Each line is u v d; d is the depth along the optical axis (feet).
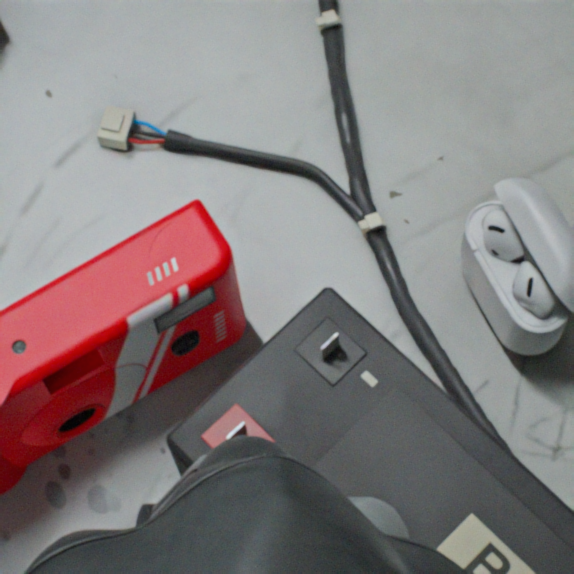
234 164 1.838
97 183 1.837
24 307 1.554
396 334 1.745
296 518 0.833
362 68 1.881
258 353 1.416
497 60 1.877
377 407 1.388
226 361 1.742
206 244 1.571
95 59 1.904
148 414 1.722
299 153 1.840
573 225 1.787
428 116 1.851
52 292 1.559
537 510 1.346
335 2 1.901
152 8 1.929
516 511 1.345
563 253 1.579
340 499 0.875
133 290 1.555
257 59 1.893
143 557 0.844
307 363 1.409
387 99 1.863
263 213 1.812
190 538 0.840
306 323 1.424
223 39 1.907
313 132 1.850
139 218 1.817
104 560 0.848
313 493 0.859
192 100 1.875
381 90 1.868
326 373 1.403
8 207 1.831
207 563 0.819
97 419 1.658
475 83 1.866
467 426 1.379
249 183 1.828
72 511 1.683
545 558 1.327
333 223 1.802
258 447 0.917
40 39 1.920
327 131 1.850
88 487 1.693
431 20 1.903
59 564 0.852
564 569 1.323
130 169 1.842
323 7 1.893
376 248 1.767
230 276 1.588
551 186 1.808
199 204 1.593
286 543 0.820
